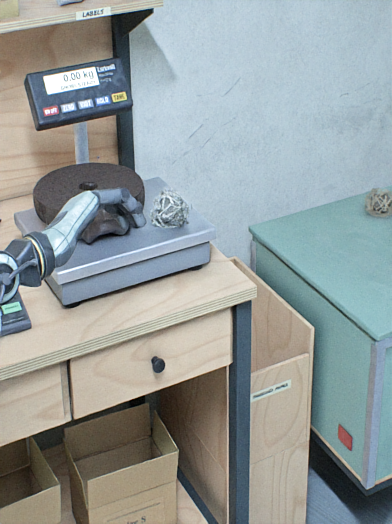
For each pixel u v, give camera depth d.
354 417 2.339
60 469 2.599
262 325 2.611
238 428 2.128
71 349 1.799
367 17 2.755
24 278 1.327
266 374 2.349
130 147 2.454
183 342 1.958
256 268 2.664
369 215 2.672
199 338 1.976
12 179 2.348
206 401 2.436
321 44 2.709
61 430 2.760
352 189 2.976
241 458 2.169
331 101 2.804
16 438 1.839
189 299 1.929
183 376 1.993
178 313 1.895
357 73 2.814
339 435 2.415
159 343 1.928
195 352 1.984
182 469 2.709
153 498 2.309
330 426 2.459
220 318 1.984
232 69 2.592
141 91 2.478
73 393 1.867
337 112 2.831
